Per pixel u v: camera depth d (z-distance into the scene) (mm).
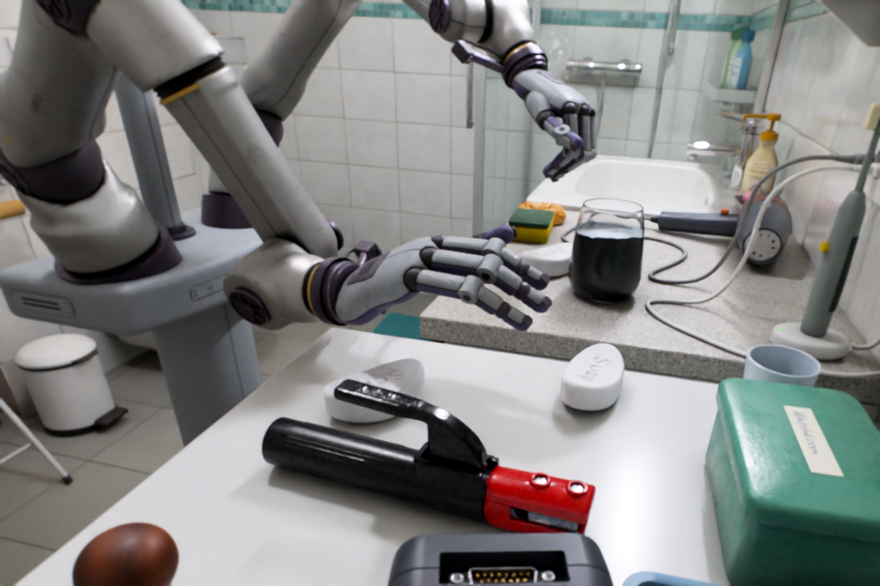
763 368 493
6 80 626
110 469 1695
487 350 681
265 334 2503
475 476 381
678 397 561
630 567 374
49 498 1582
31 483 1631
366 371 529
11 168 726
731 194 1285
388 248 2908
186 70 498
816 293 608
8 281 857
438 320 675
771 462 354
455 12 758
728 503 380
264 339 2462
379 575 359
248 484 426
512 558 219
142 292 846
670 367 635
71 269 829
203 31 514
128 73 506
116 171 2078
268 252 574
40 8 496
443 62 2452
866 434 385
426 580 203
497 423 510
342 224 2906
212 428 484
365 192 2800
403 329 2593
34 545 1440
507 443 485
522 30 784
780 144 1291
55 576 348
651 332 665
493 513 387
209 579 350
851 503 324
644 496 434
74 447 1776
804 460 357
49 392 1741
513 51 783
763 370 493
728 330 679
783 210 902
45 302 855
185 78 506
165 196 996
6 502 1563
